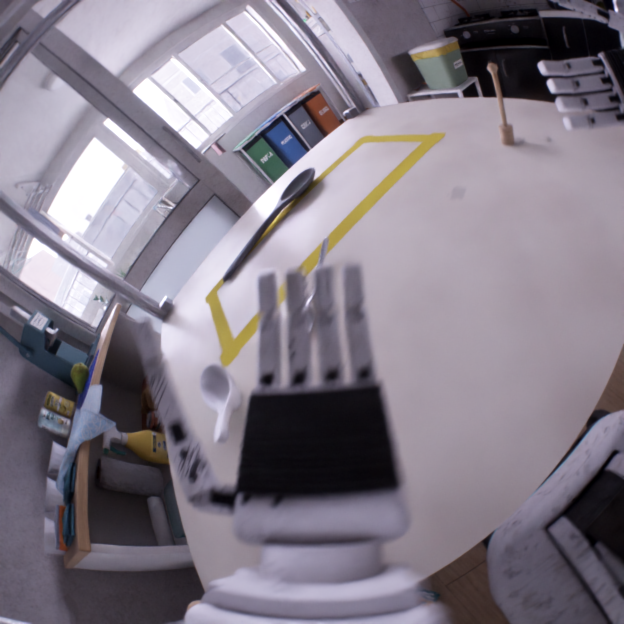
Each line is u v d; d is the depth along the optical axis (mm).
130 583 257
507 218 170
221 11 1154
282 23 1480
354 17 543
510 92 694
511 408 112
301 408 117
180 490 238
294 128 2018
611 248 93
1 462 207
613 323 81
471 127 256
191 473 91
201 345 375
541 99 574
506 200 177
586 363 88
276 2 276
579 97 75
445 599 324
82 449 283
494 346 138
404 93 850
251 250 436
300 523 73
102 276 447
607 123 67
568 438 78
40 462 332
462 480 108
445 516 100
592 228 109
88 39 457
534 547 166
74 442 283
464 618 236
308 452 98
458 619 244
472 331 153
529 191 163
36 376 507
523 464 90
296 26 340
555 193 142
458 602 294
